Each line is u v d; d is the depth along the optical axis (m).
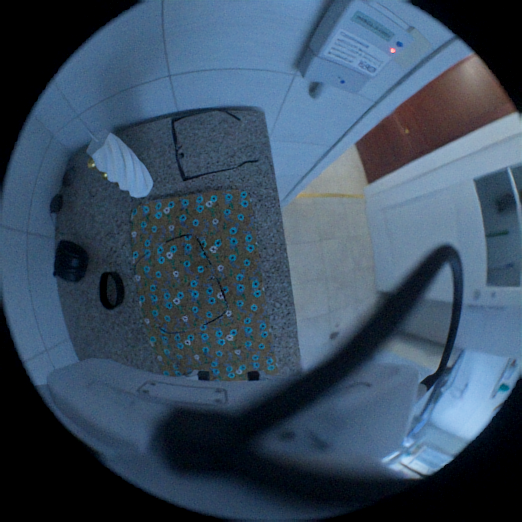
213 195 0.268
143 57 0.092
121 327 0.205
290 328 0.285
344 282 1.344
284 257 0.293
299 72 0.220
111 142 0.109
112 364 0.055
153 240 0.237
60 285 0.158
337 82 0.207
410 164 0.915
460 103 0.314
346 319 1.327
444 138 0.592
